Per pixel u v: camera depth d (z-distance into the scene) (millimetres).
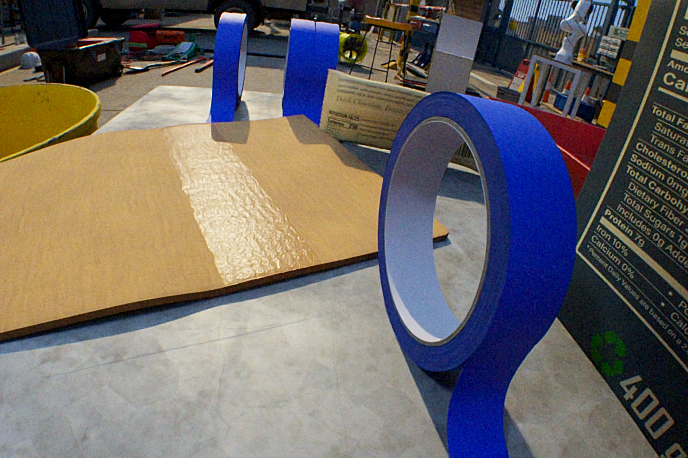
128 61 3513
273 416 117
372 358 145
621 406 136
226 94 349
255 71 3602
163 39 4113
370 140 329
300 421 117
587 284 164
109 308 132
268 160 273
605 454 116
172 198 209
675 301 118
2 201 177
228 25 327
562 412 132
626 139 141
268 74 3546
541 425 126
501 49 9322
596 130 454
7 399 95
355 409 125
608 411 133
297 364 137
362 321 161
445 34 2879
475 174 334
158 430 104
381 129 321
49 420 95
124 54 3743
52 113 499
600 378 149
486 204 98
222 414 114
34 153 242
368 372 139
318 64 353
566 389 142
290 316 157
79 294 134
